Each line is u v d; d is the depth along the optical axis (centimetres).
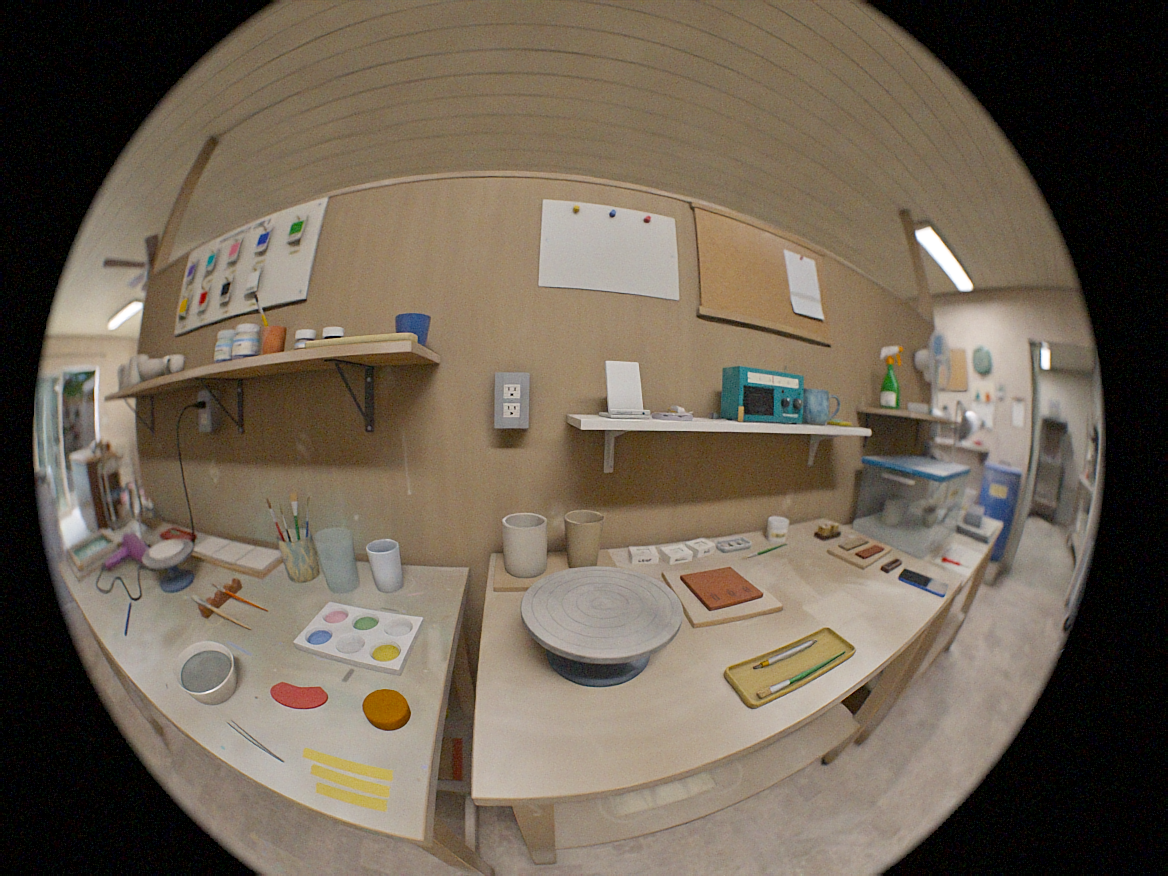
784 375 68.8
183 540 40.9
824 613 44.7
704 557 73.8
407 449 70.1
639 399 65.7
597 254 70.2
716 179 137.8
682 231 72.5
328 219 57.7
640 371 75.9
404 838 12.1
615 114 97.4
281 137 63.9
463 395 70.5
